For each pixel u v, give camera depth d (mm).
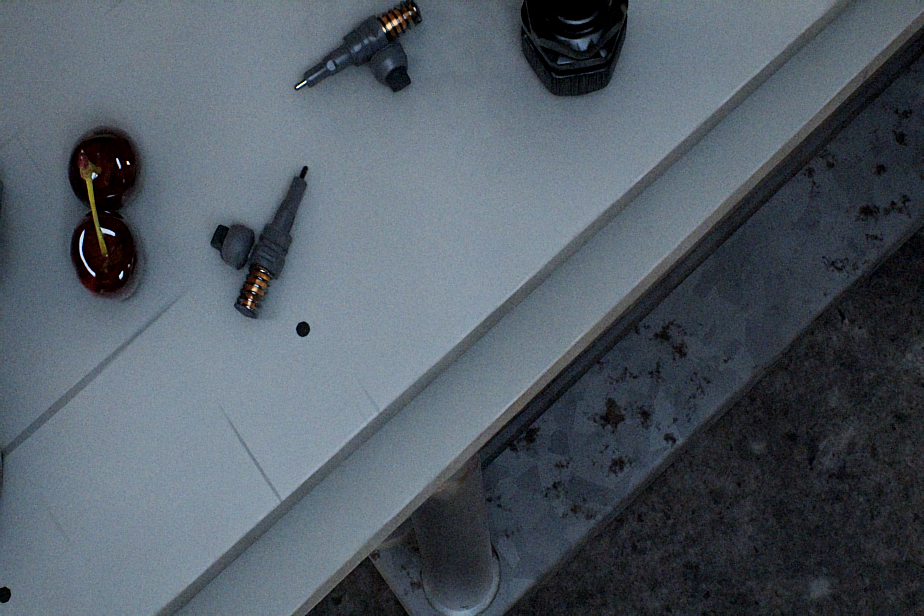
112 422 811
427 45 839
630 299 843
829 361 1869
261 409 810
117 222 804
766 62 832
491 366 829
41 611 797
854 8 854
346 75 837
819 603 1824
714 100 829
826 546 1835
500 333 831
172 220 827
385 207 825
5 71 843
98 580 799
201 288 821
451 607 1419
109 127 812
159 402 812
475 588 1380
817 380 1866
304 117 834
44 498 806
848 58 850
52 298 823
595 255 837
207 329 818
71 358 817
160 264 824
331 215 825
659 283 1452
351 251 822
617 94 831
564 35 785
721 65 832
